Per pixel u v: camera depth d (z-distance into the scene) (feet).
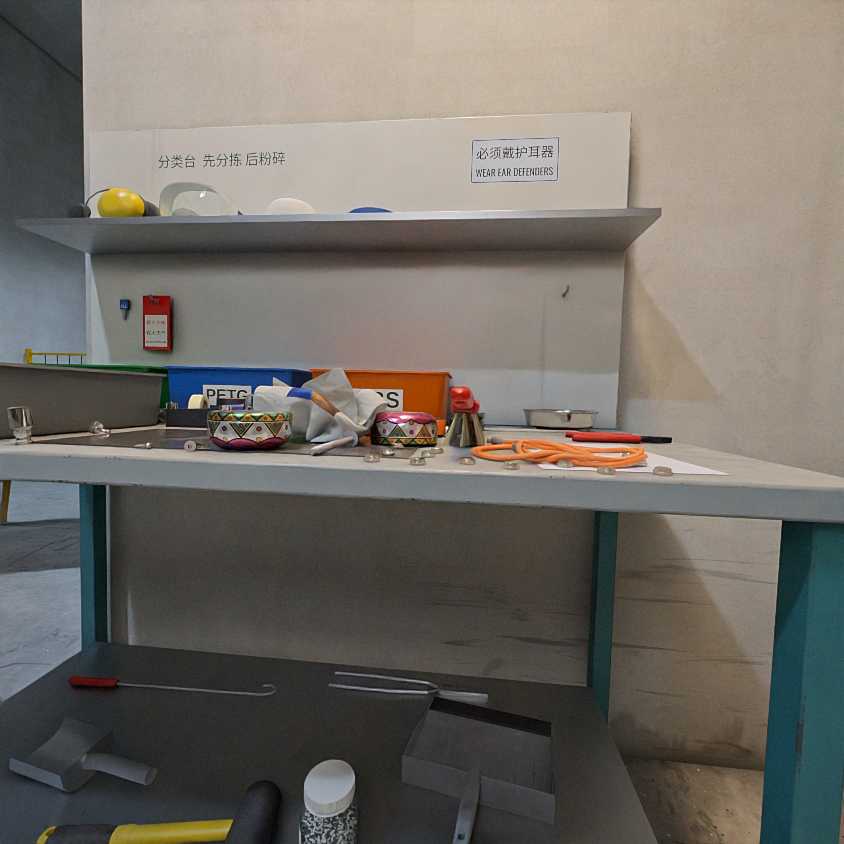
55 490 11.736
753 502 1.154
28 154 14.963
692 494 1.169
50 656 4.525
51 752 2.469
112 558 3.828
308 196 3.359
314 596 3.649
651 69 3.183
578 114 3.127
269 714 2.827
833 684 1.217
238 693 2.996
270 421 1.499
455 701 2.990
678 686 3.374
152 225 2.910
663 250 3.234
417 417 1.759
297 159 3.354
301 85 3.455
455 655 3.547
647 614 3.372
